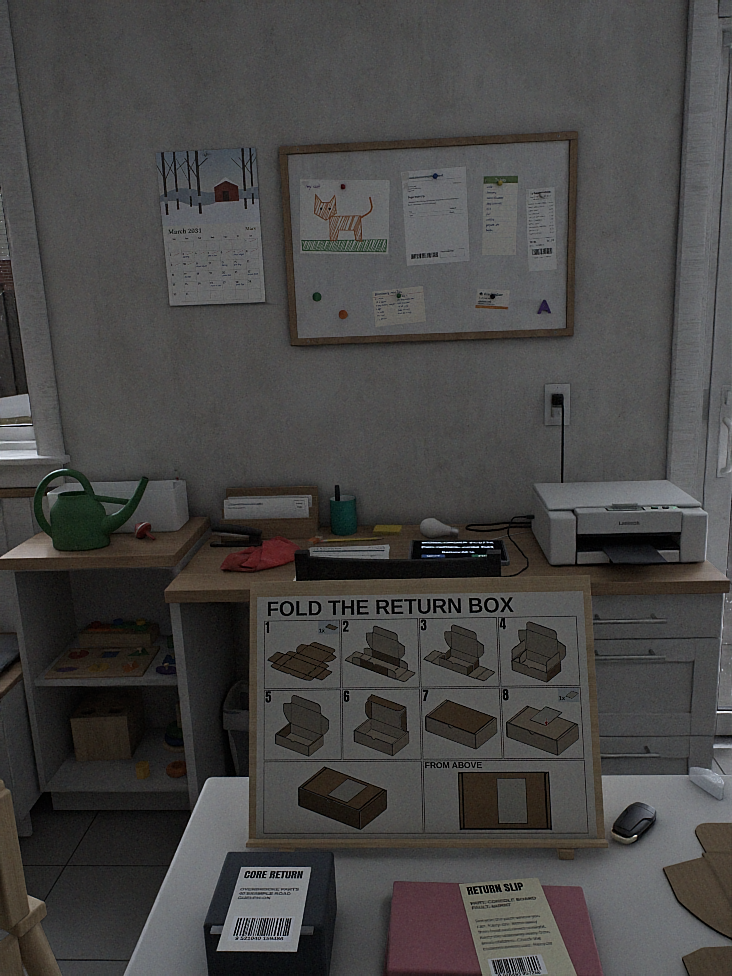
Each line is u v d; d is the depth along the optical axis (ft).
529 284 7.096
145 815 7.471
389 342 7.301
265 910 2.610
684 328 7.087
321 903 2.635
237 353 7.396
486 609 3.351
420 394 7.397
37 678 7.173
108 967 5.757
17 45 6.879
